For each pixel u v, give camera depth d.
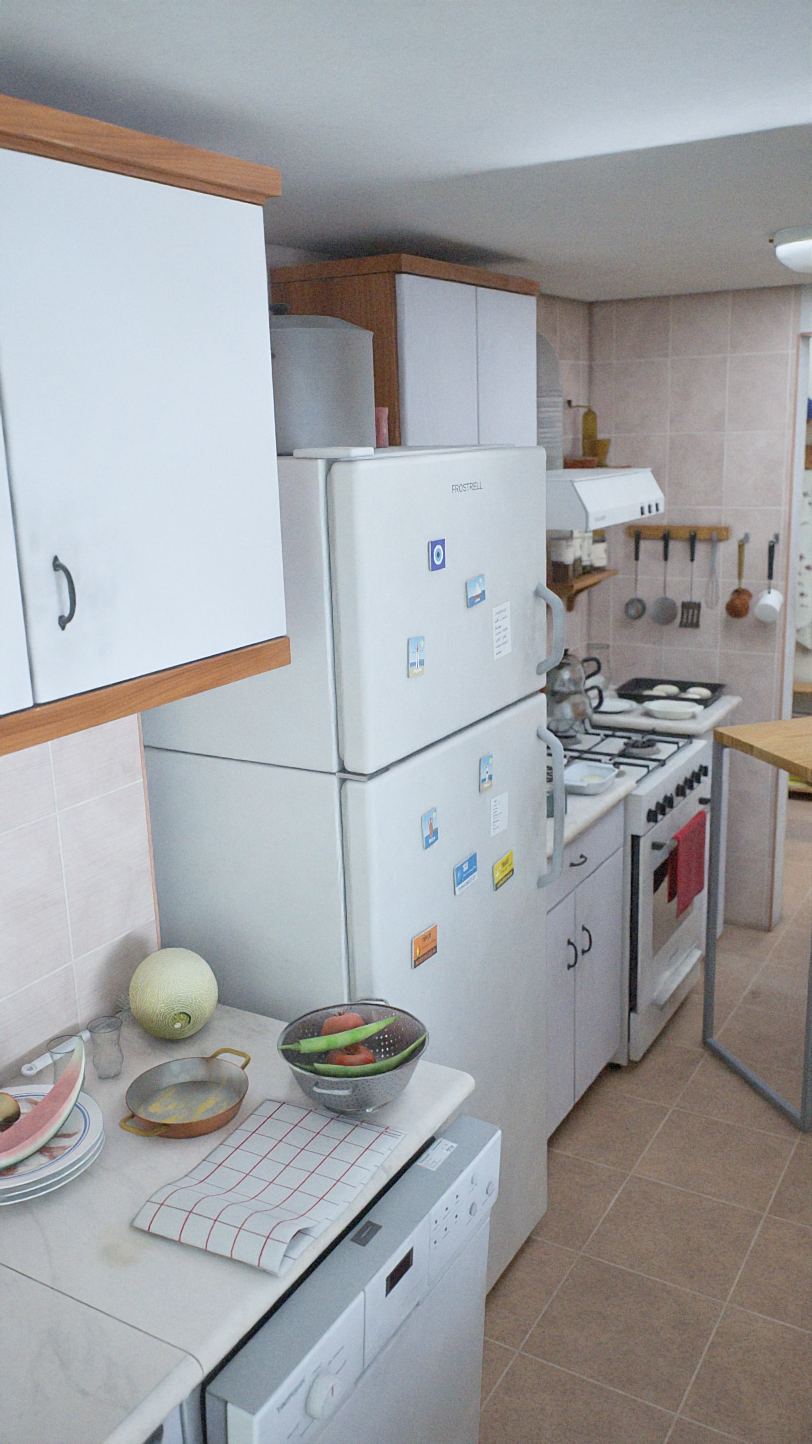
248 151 1.706
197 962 1.885
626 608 4.269
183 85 1.368
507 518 2.210
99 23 1.151
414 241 2.609
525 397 2.996
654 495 3.508
